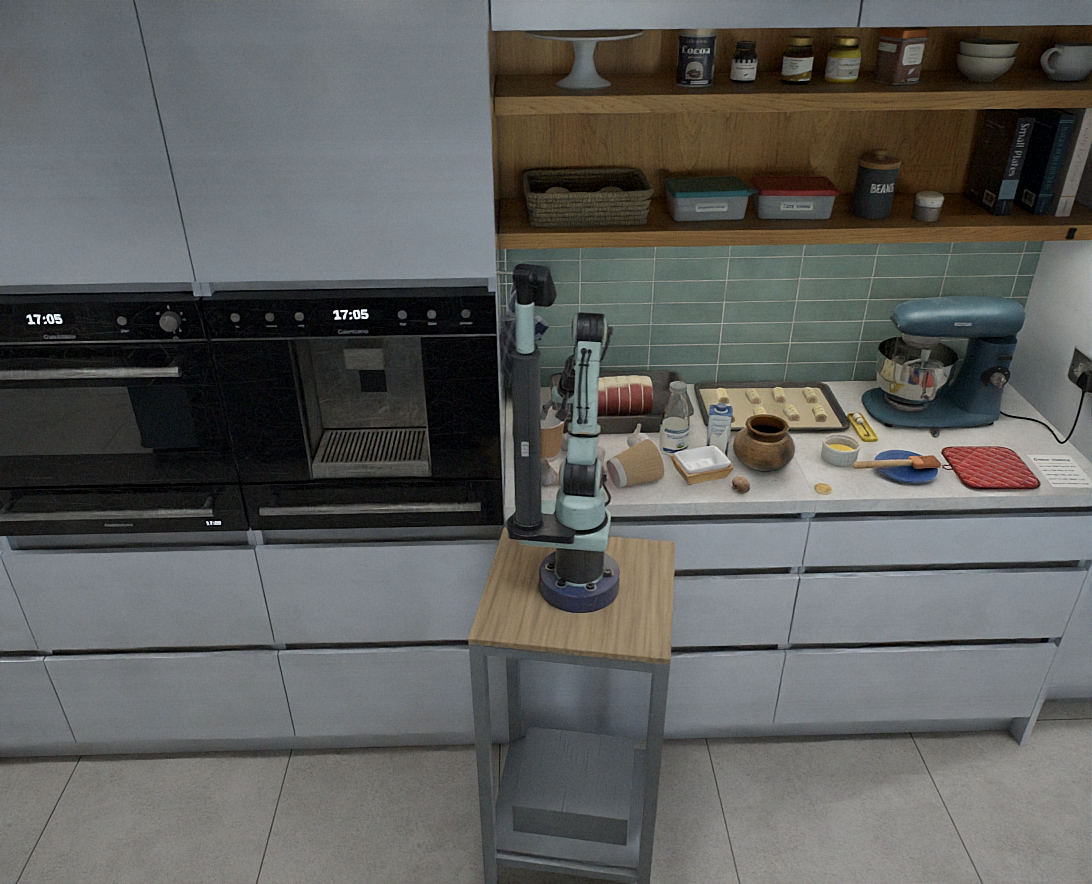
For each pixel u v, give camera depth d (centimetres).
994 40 205.9
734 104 193.6
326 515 210.1
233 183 169.6
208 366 189.3
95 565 215.8
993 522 216.8
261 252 176.8
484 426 198.8
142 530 210.8
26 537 216.7
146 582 218.9
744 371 259.6
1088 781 248.9
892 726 262.4
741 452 217.8
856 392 256.5
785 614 230.4
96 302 181.2
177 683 236.8
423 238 176.2
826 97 193.4
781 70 217.5
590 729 259.4
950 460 223.0
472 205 173.1
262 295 183.5
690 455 220.7
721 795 245.7
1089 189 222.3
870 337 255.1
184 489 205.2
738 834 235.4
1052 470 220.6
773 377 260.9
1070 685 262.5
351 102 162.7
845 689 245.2
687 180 218.8
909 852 230.6
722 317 250.6
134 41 156.5
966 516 216.8
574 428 173.0
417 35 157.3
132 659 231.9
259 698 240.6
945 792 246.1
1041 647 239.3
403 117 164.3
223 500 207.0
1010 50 197.6
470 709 245.1
